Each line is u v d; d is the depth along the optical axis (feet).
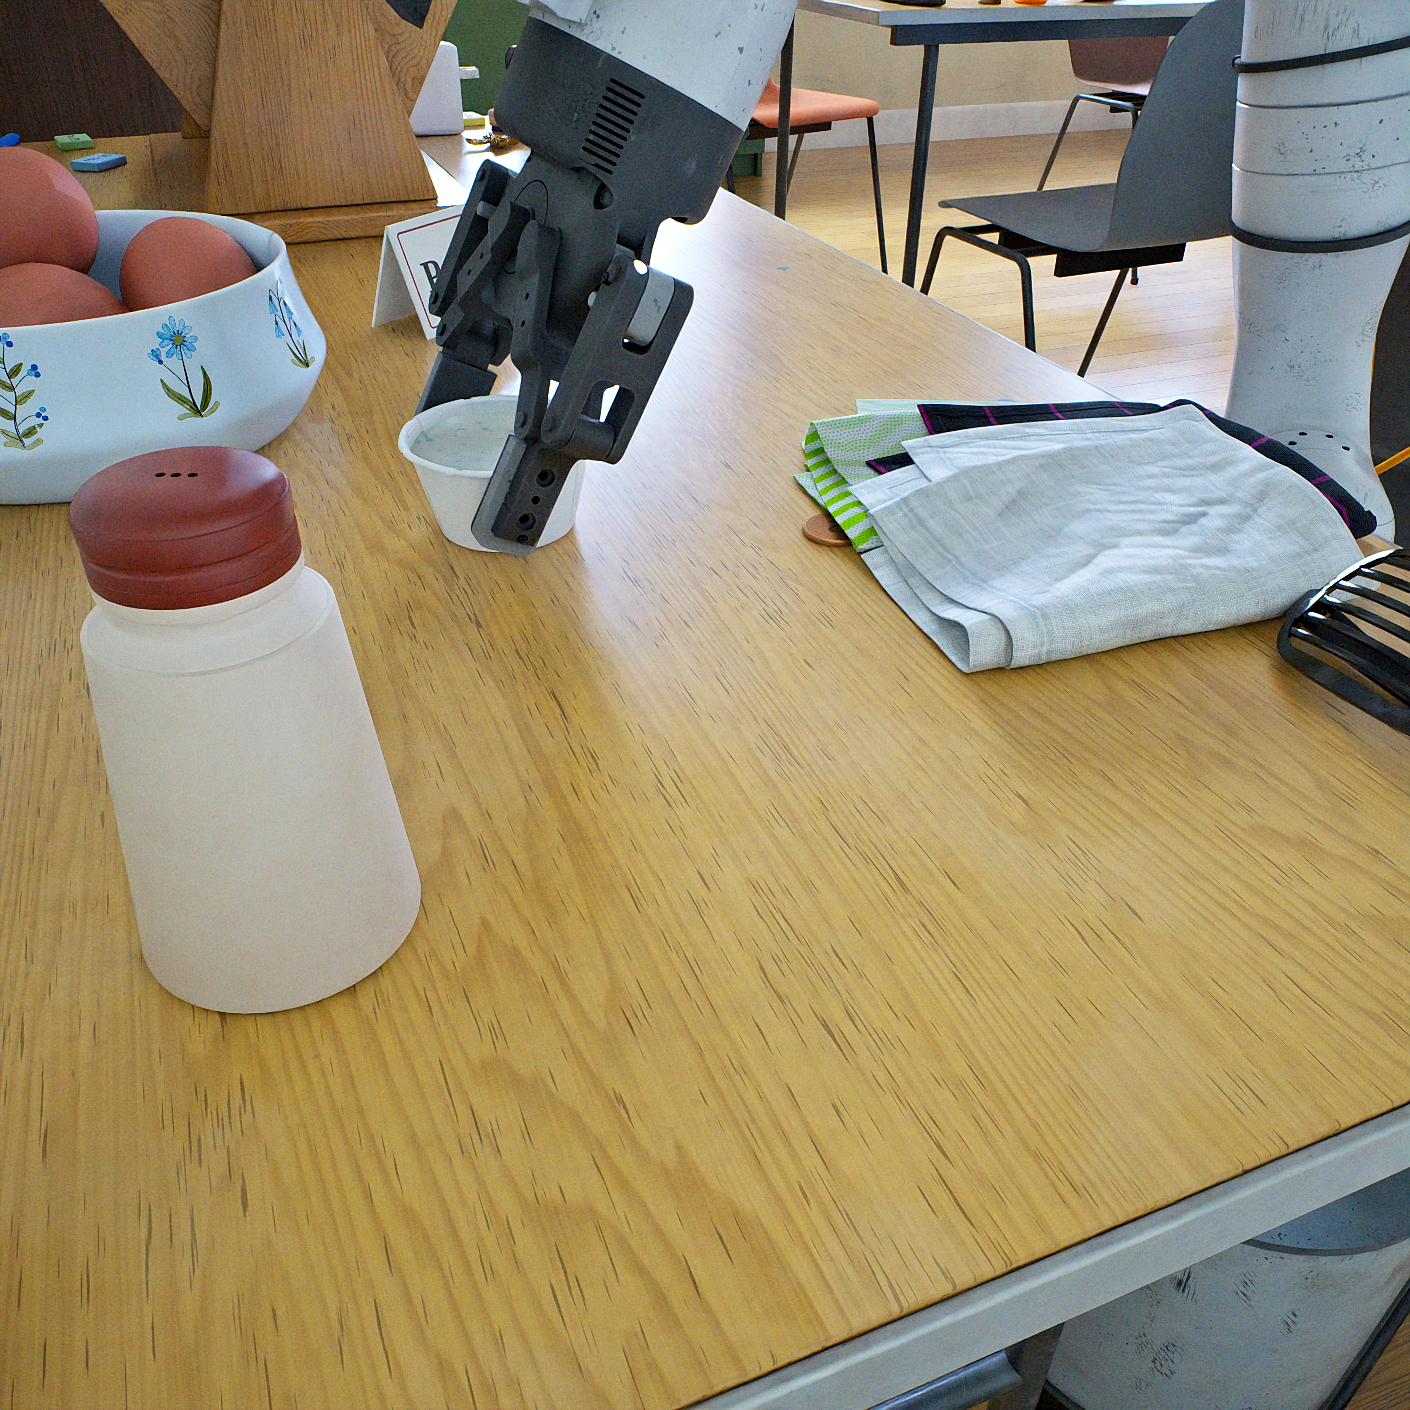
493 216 1.340
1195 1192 0.744
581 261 1.220
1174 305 10.097
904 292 2.305
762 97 9.832
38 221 1.608
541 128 1.184
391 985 0.870
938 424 1.624
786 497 1.549
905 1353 0.675
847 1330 0.668
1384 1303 2.439
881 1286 0.688
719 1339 0.663
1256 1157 0.760
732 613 1.307
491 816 1.025
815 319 2.161
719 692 1.182
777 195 8.745
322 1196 0.731
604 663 1.223
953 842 1.004
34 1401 0.631
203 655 0.720
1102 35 6.901
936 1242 0.711
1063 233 6.220
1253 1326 2.293
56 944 0.899
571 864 0.977
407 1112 0.781
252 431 1.582
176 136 3.270
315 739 0.775
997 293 10.320
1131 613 1.218
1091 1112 0.787
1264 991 0.873
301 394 1.649
